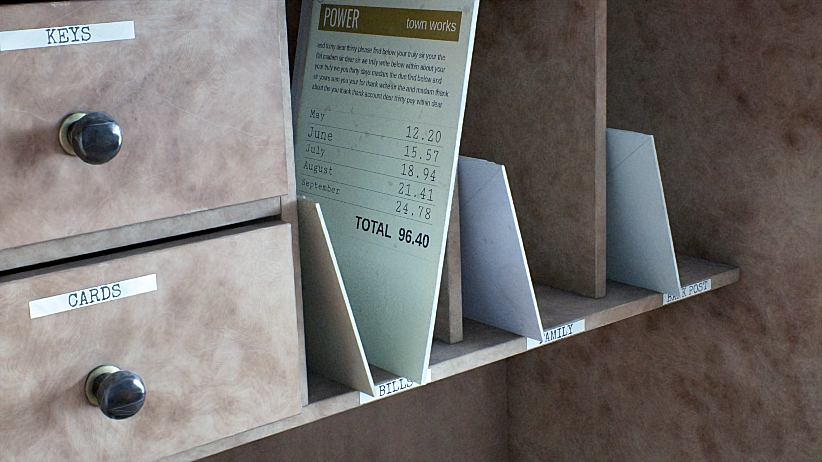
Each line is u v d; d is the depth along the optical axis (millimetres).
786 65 823
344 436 991
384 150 714
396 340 699
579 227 820
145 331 576
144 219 566
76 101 537
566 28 797
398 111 706
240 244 601
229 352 607
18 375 540
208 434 607
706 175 889
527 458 1095
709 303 908
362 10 735
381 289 711
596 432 1022
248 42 585
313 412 661
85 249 563
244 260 604
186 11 563
